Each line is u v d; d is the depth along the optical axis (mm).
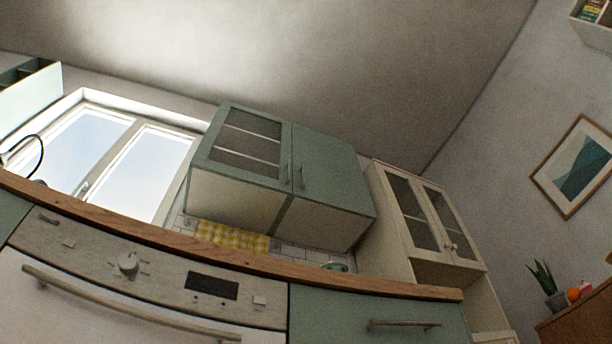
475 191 1870
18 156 1205
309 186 1260
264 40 1884
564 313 696
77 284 362
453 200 2098
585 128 987
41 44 1785
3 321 254
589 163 943
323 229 1329
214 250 513
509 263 1375
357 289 565
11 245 343
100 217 460
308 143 1583
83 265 388
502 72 1749
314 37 1852
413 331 529
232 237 1203
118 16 1713
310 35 1843
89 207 464
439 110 2161
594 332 530
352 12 1703
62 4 1578
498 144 1719
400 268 1058
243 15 1759
